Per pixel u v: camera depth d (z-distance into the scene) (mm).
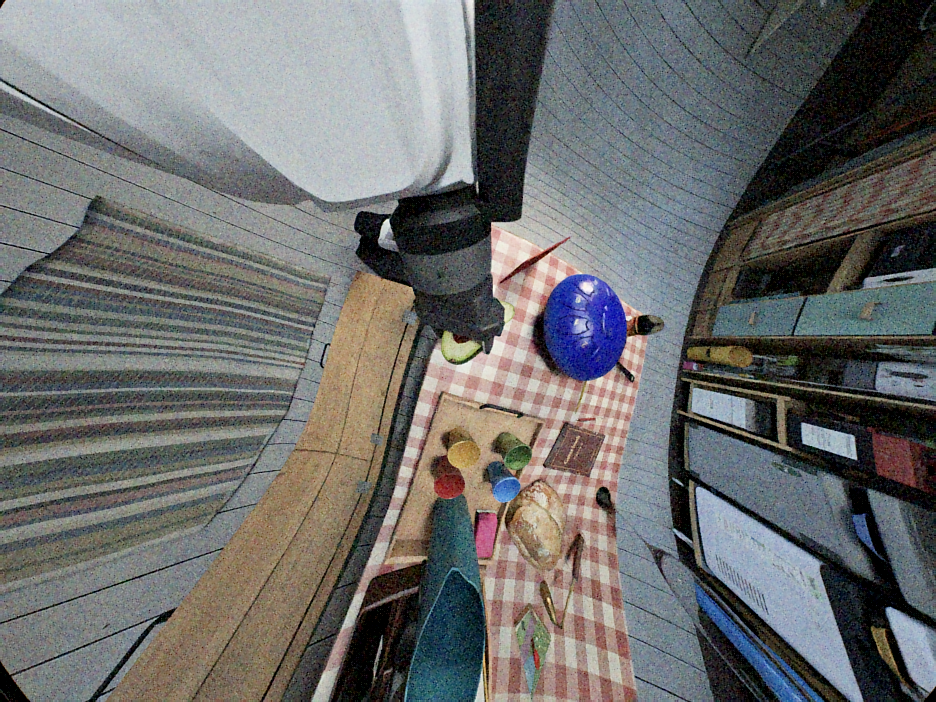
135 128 120
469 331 220
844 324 1434
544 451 526
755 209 1923
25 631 870
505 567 486
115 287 882
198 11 65
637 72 1686
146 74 101
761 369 1739
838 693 1519
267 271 959
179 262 911
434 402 459
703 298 1892
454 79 68
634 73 1679
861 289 1467
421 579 386
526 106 78
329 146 73
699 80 1836
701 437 1590
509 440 433
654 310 1736
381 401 700
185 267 913
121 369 878
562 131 1515
